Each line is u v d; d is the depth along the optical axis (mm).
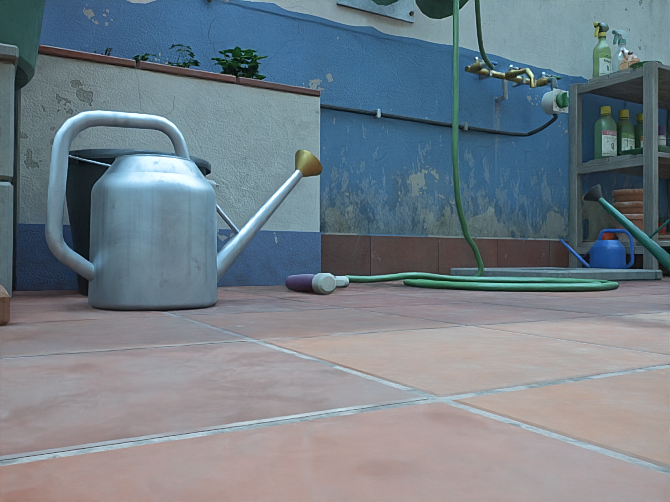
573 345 516
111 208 814
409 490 193
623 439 250
